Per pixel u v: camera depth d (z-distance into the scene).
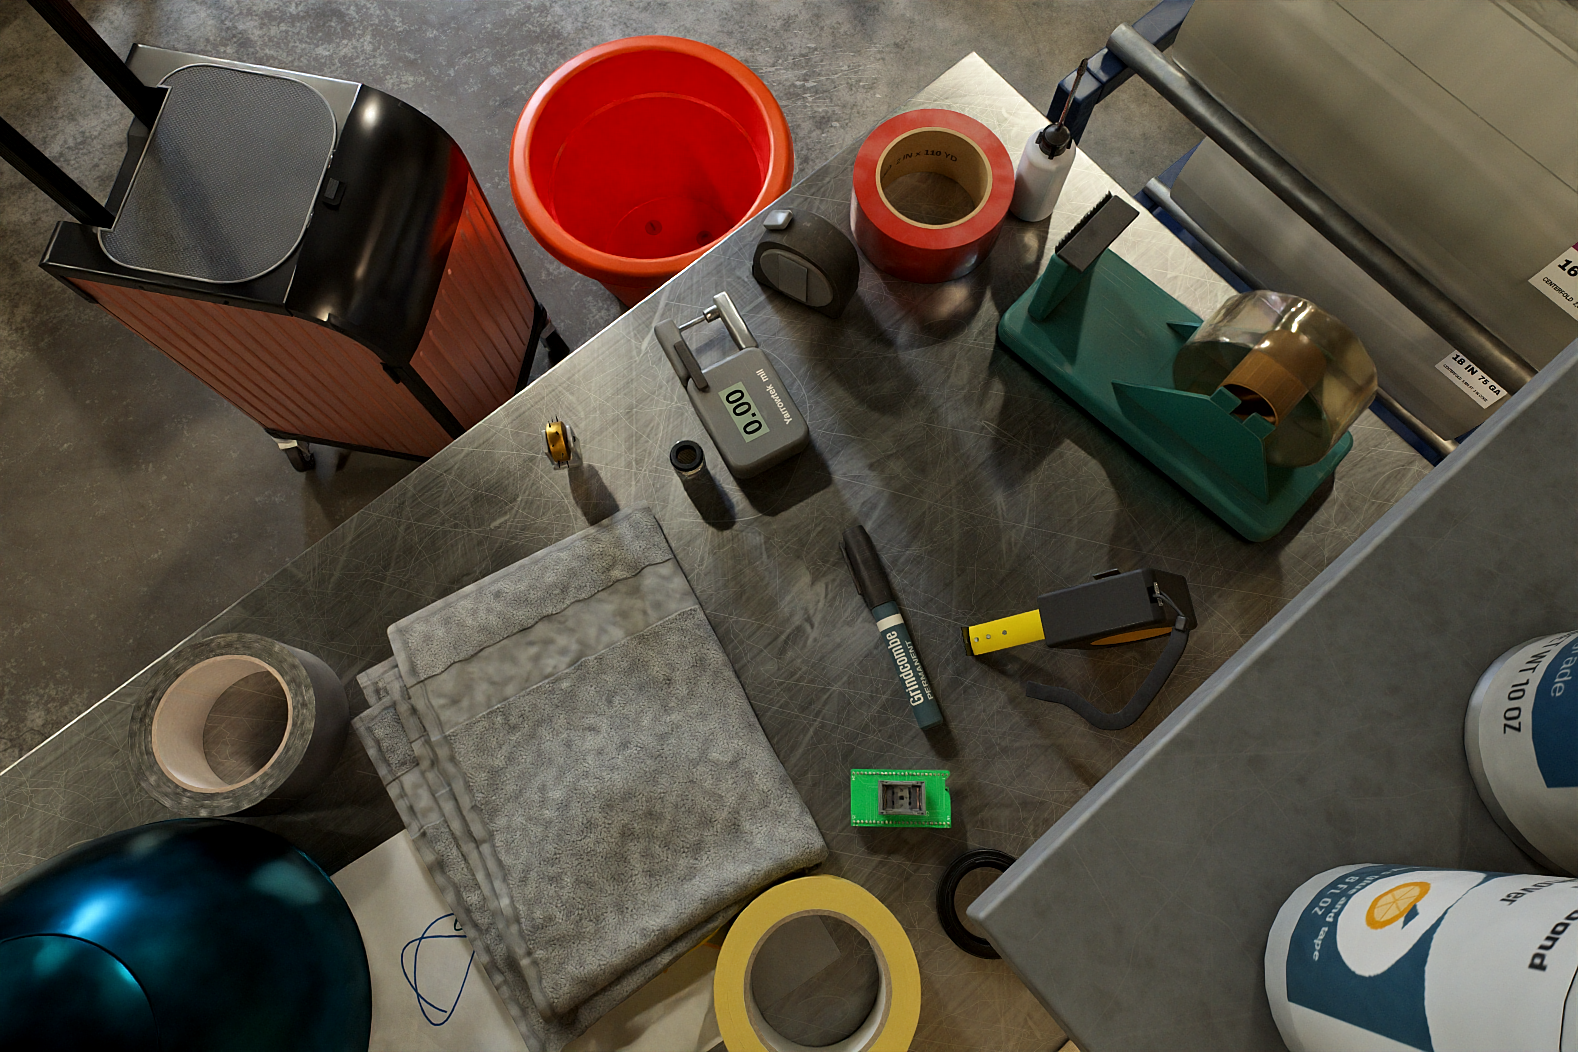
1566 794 0.245
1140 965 0.263
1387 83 0.765
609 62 1.502
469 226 1.265
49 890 0.557
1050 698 0.637
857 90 1.818
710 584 0.700
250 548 1.589
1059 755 0.668
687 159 1.681
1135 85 1.818
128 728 0.675
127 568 1.581
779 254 0.702
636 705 0.661
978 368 0.745
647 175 1.704
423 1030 0.624
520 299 1.485
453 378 1.298
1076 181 0.787
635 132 1.629
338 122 1.127
